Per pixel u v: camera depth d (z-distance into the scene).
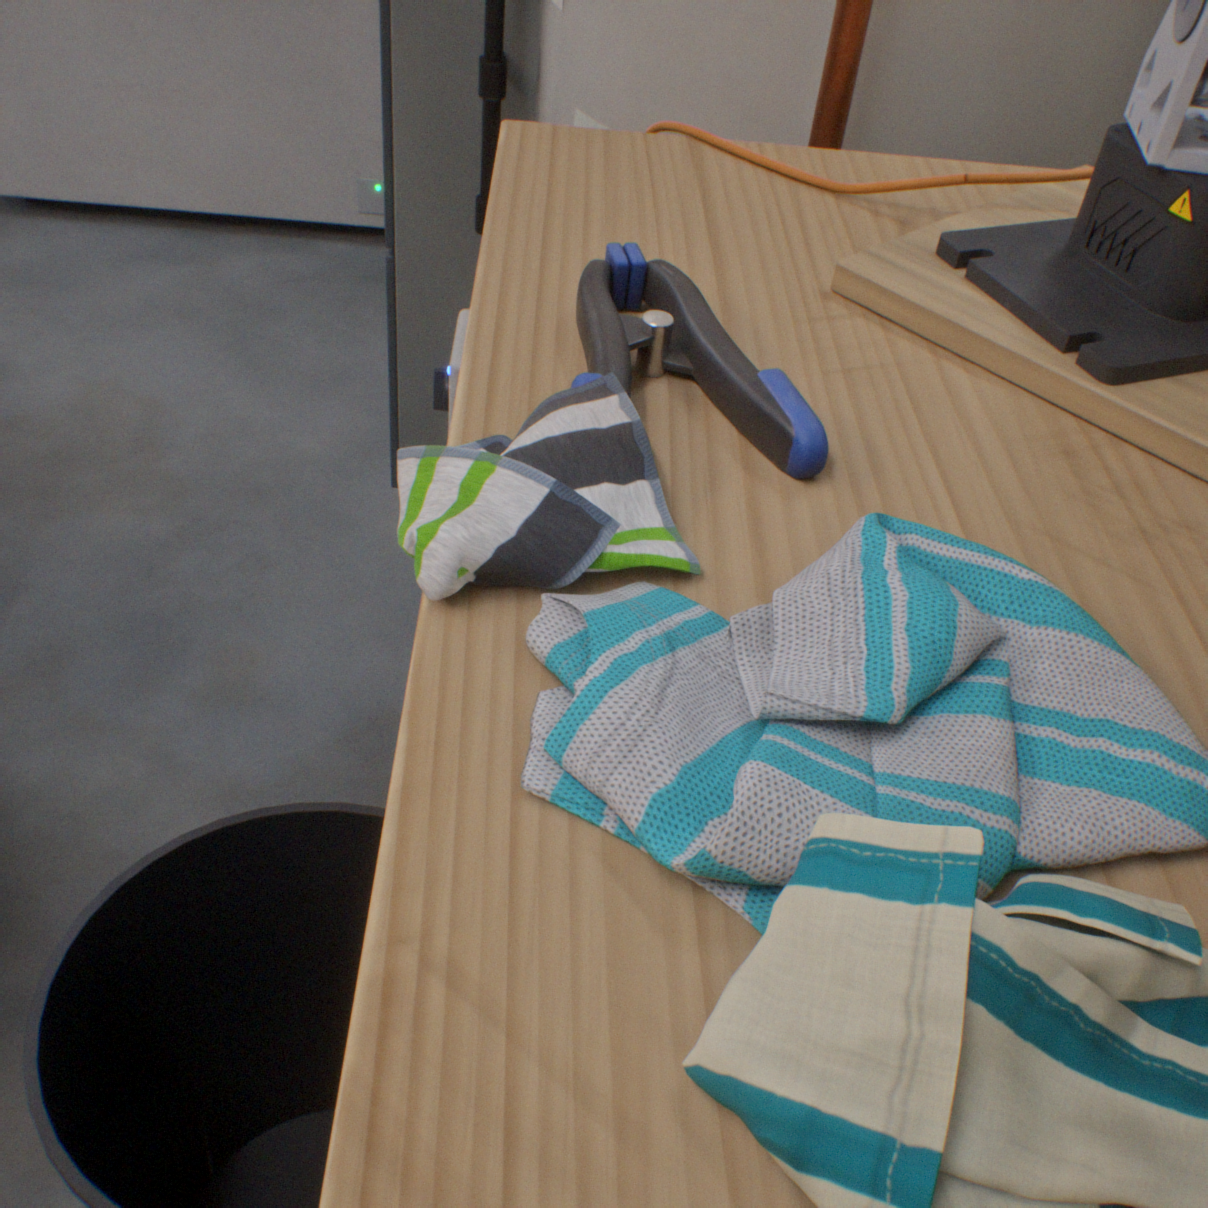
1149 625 0.435
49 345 2.137
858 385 0.540
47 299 2.250
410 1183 0.270
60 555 1.739
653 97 0.910
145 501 1.845
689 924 0.326
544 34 1.013
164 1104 1.016
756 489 0.475
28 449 1.913
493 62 1.391
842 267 0.592
